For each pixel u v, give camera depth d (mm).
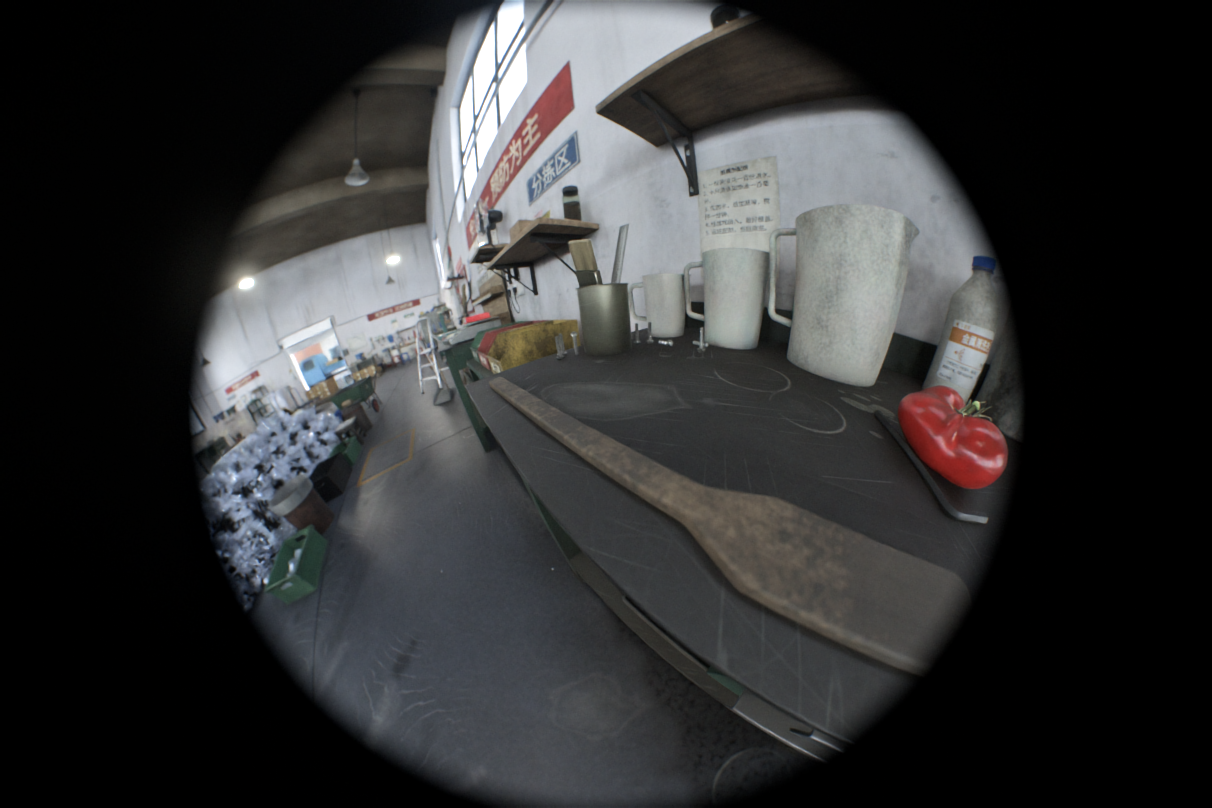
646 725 255
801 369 273
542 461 160
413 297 7211
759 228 350
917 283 152
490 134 1031
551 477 145
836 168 165
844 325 190
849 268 155
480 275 1968
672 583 78
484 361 876
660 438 172
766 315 426
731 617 59
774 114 171
